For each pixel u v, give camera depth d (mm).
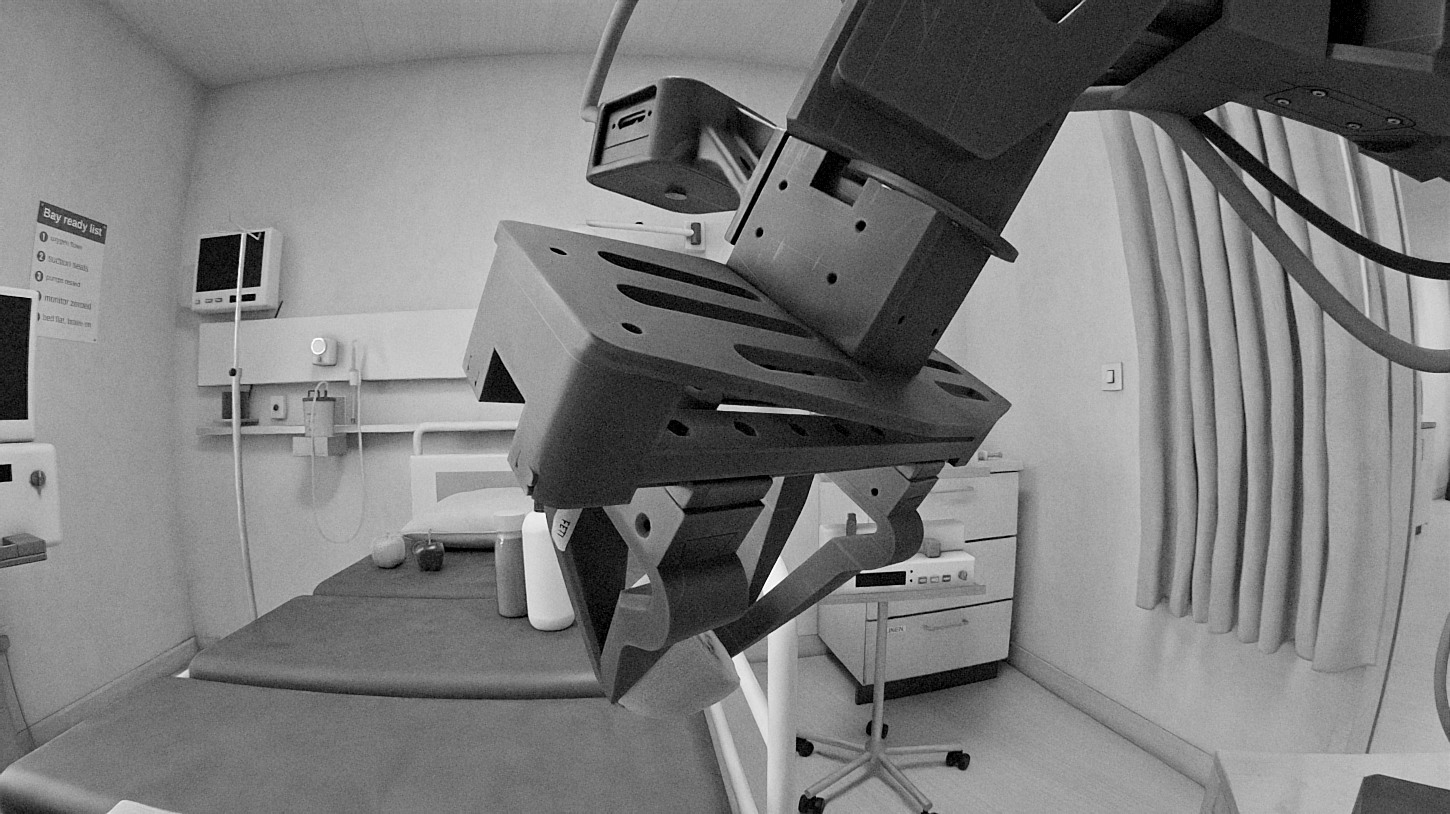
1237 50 70
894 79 77
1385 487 697
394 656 772
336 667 714
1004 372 2142
